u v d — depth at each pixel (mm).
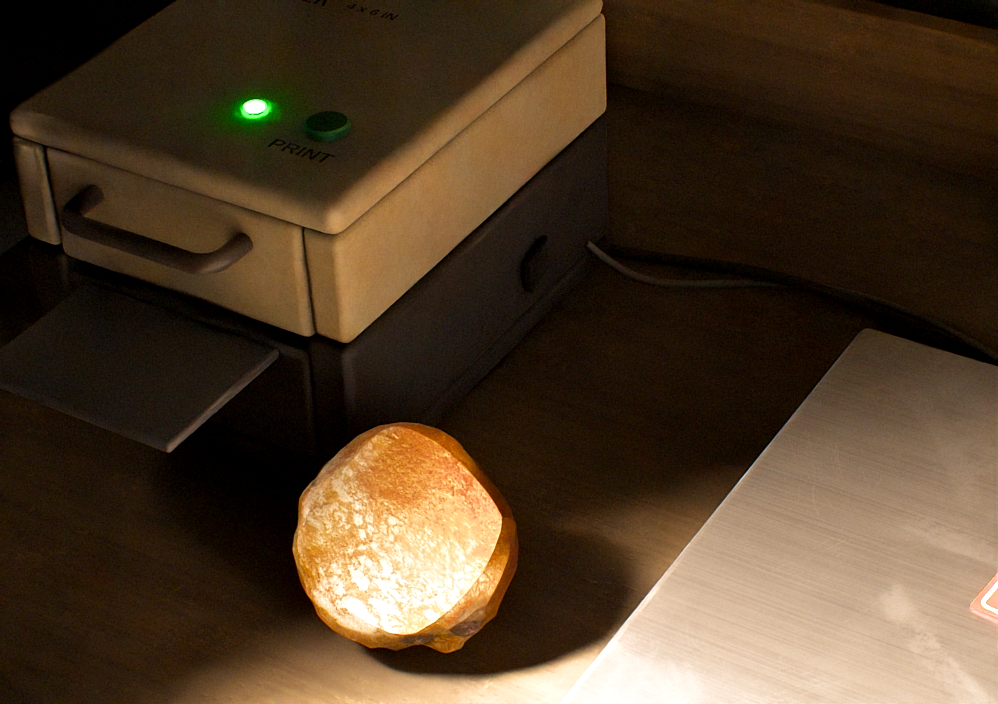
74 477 1118
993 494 956
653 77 1398
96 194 1063
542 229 1167
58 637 1023
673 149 1351
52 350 1059
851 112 1331
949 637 886
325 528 988
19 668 1007
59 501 1103
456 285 1103
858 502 955
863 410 1007
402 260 1049
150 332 1067
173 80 1091
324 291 1017
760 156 1340
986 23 1311
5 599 1045
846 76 1319
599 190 1213
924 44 1279
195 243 1049
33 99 1082
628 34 1390
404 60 1097
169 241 1058
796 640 888
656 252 1247
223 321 1072
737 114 1378
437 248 1075
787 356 1174
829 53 1317
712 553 933
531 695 979
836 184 1310
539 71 1116
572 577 1041
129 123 1059
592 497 1087
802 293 1221
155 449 1133
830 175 1319
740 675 874
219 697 987
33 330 1073
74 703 987
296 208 999
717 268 1232
